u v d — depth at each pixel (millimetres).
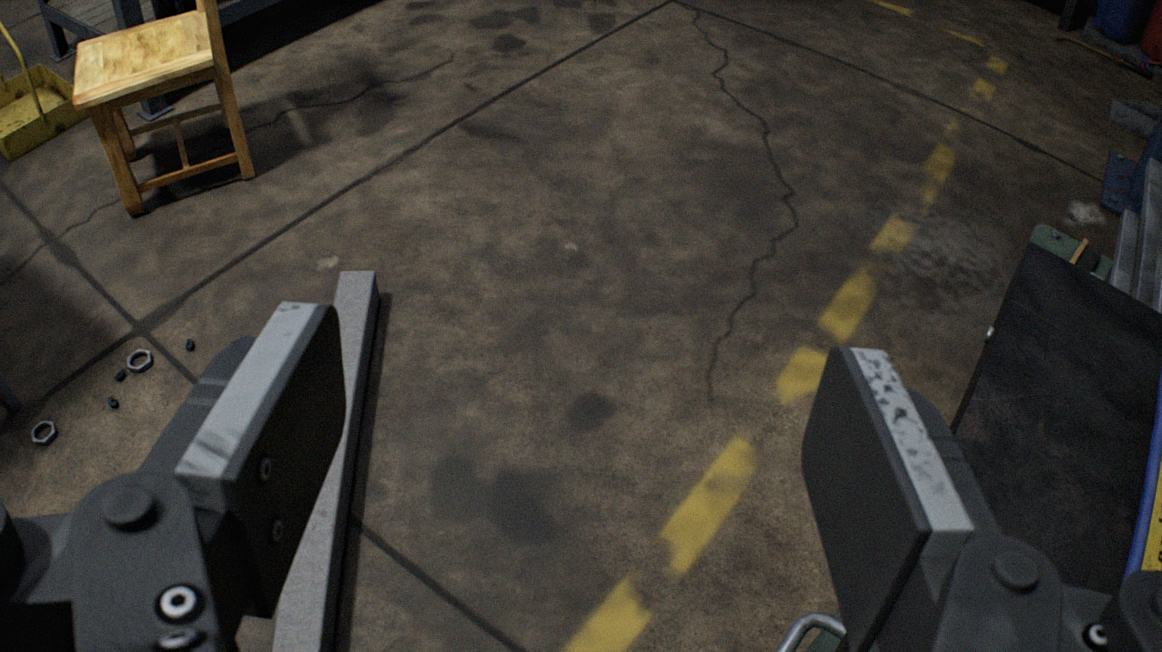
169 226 1812
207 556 70
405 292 1669
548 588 1212
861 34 2686
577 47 2480
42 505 1255
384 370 1517
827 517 100
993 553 68
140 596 58
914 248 1826
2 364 1484
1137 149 2286
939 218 1917
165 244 1765
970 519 79
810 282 1727
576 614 1182
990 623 61
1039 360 384
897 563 76
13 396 1382
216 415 80
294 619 1078
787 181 1995
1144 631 58
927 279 1748
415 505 1311
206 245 1764
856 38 2656
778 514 1313
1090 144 2270
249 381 86
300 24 2598
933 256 1808
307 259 1736
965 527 73
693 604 1196
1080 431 350
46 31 2682
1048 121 2349
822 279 1735
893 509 79
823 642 670
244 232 1799
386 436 1409
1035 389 370
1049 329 401
